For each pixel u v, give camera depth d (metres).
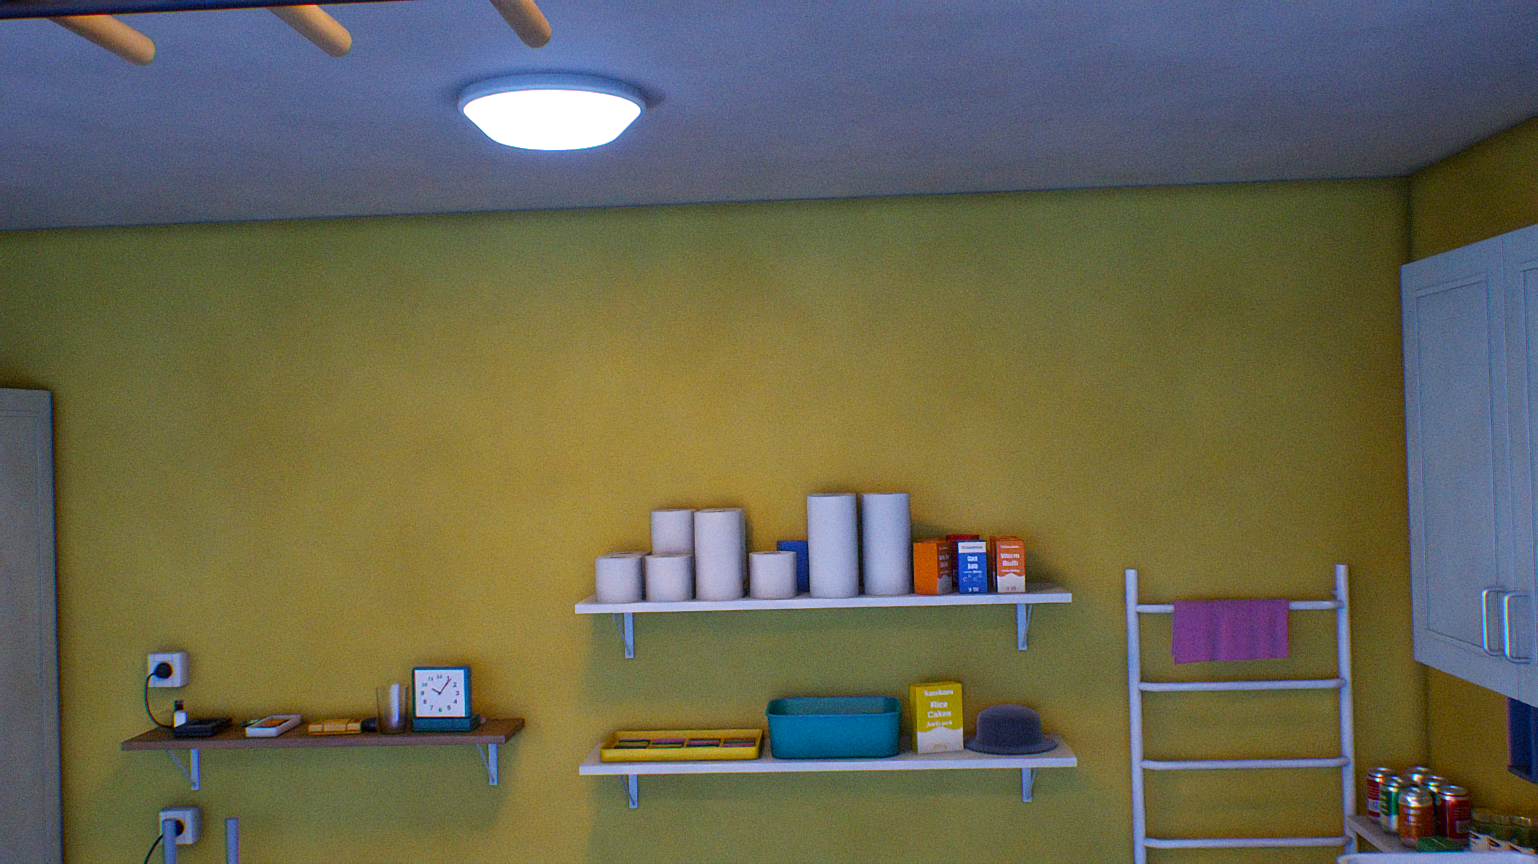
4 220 3.386
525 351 3.460
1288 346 3.359
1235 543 3.361
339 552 3.480
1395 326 3.346
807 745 3.180
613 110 2.281
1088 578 3.379
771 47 2.090
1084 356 3.385
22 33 1.915
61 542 3.519
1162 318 3.376
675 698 3.430
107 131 2.500
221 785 3.490
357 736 3.285
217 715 3.493
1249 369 3.364
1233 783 3.355
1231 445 3.364
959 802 3.390
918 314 3.408
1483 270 2.254
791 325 3.425
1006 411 3.394
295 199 3.221
